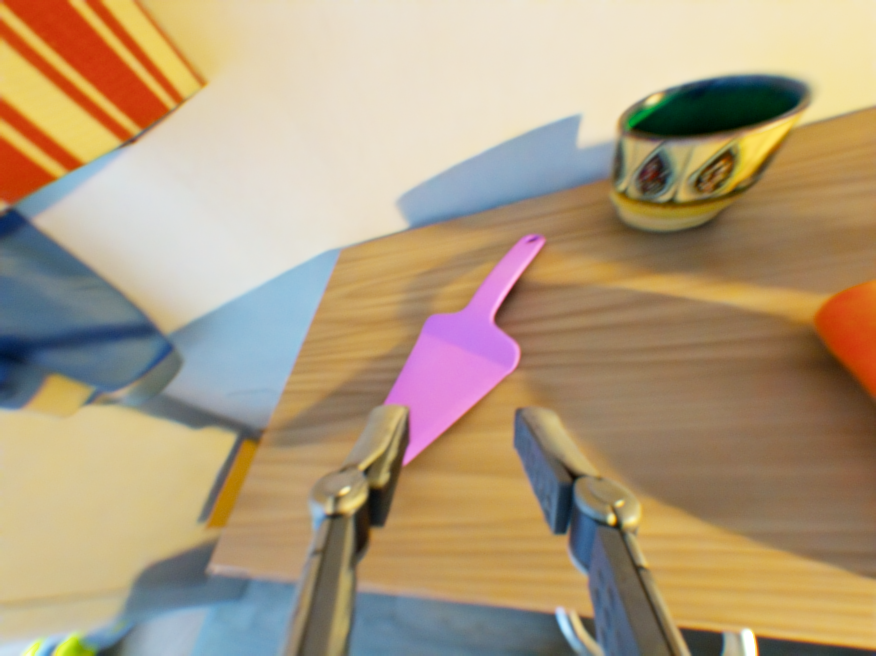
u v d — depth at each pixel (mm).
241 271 394
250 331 517
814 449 110
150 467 746
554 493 61
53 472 593
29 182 146
